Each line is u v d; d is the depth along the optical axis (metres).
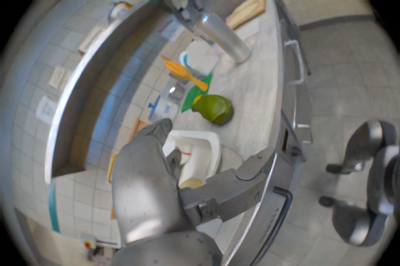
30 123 0.223
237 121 0.221
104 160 0.558
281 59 0.194
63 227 0.318
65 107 0.261
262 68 0.207
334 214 0.176
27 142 0.209
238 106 0.232
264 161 0.078
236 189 0.062
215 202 0.063
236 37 0.217
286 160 0.268
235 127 0.220
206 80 0.408
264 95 0.186
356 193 0.277
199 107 0.244
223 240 0.143
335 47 0.504
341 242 0.204
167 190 0.053
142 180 0.052
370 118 0.272
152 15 0.584
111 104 0.562
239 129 0.210
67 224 0.348
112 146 0.585
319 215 0.443
